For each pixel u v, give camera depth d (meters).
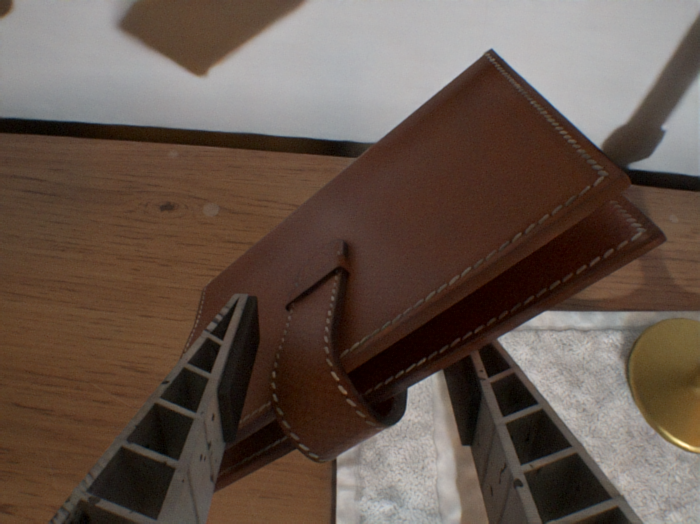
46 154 0.357
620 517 0.065
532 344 0.296
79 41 0.317
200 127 0.380
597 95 0.322
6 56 0.330
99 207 0.337
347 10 0.287
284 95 0.347
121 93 0.355
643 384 0.278
